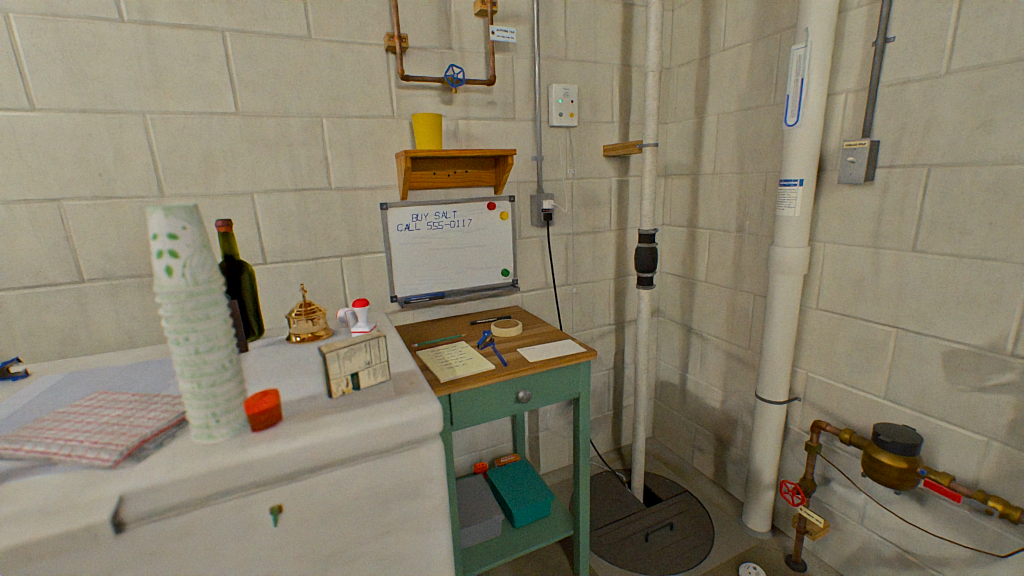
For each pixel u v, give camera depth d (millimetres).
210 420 608
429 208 1371
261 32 1114
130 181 1065
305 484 639
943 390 1031
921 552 1116
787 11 1237
